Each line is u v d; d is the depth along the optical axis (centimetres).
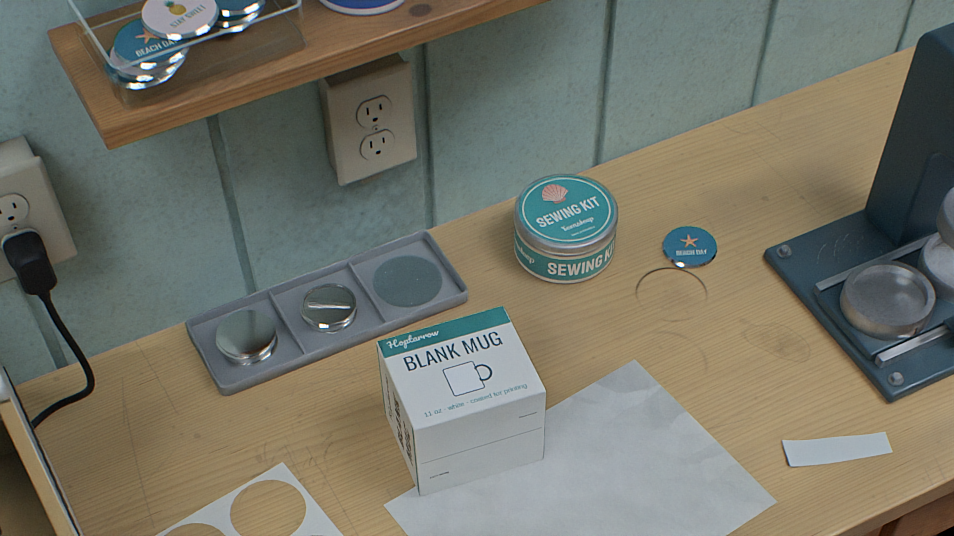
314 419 130.3
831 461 127.9
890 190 137.1
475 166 140.1
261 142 124.1
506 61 130.8
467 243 142.5
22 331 127.9
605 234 135.6
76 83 101.5
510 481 126.5
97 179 118.4
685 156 149.5
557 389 132.3
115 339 134.5
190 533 123.5
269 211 131.2
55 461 127.6
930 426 130.1
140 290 131.0
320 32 104.6
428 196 141.2
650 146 150.3
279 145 125.4
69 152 114.9
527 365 120.3
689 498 125.6
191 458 127.9
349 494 125.8
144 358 134.2
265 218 131.6
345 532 123.6
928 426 130.1
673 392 132.2
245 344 132.2
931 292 133.1
